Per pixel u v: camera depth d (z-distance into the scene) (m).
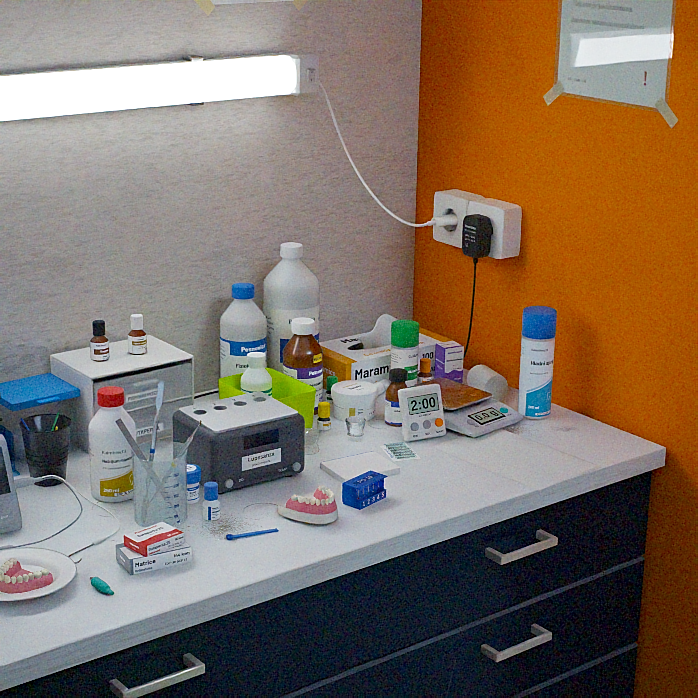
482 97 2.372
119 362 2.132
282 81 2.236
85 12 2.073
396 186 2.511
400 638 1.950
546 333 2.237
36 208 2.103
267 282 2.309
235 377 2.248
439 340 2.461
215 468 1.959
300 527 1.893
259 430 1.984
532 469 2.086
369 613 1.902
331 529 1.889
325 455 2.127
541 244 2.325
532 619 2.111
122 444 1.935
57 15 2.048
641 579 2.250
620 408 2.252
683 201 2.084
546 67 2.248
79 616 1.659
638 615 2.269
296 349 2.246
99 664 1.654
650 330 2.176
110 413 1.932
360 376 2.362
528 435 2.215
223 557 1.807
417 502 1.974
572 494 2.071
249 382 2.211
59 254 2.145
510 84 2.316
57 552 1.781
